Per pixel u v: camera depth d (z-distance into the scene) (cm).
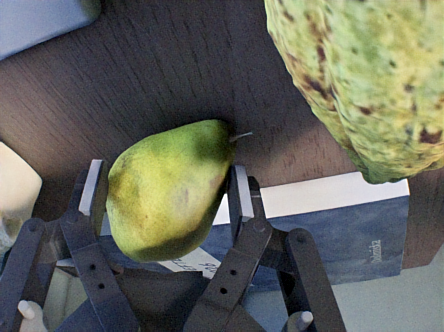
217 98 18.6
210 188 18.0
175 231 17.3
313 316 12.2
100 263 12.4
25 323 11.0
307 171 23.8
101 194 17.1
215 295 12.0
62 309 59.0
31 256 12.6
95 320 11.2
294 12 6.9
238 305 12.6
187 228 17.5
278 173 24.3
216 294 12.1
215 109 19.4
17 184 24.4
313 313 12.3
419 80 5.8
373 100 6.9
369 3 5.0
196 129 18.4
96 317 11.3
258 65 16.5
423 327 38.7
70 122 21.1
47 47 15.9
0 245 25.5
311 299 12.8
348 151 13.0
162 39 15.5
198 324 10.8
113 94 18.8
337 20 5.9
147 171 17.7
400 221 23.8
